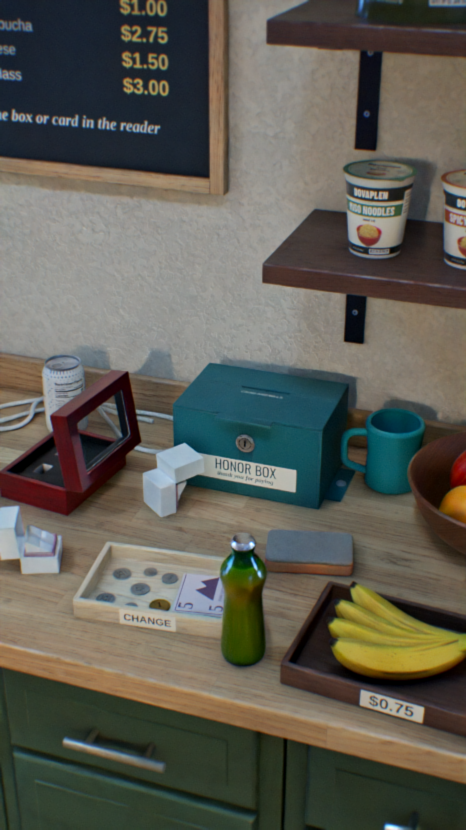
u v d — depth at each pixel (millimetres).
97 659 1284
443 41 1201
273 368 1736
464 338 1609
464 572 1439
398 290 1345
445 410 1670
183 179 1618
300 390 1613
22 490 1569
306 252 1425
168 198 1666
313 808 1316
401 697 1187
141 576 1417
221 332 1738
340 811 1299
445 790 1234
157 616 1321
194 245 1686
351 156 1544
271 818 1373
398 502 1588
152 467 1671
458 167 1502
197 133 1587
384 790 1261
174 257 1707
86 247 1751
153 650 1299
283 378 1648
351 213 1393
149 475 1558
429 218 1547
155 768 1319
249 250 1660
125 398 1598
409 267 1378
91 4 1554
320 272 1369
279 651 1298
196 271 1705
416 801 1252
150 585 1400
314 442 1522
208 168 1606
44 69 1621
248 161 1598
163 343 1783
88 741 1354
